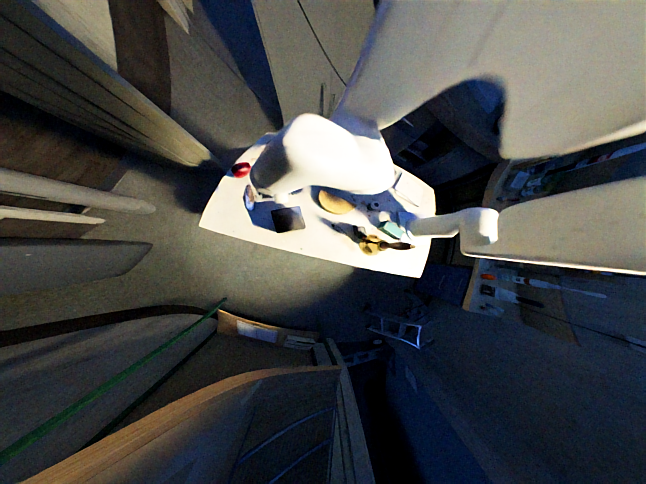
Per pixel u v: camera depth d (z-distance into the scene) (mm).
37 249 715
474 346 966
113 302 896
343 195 459
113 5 932
